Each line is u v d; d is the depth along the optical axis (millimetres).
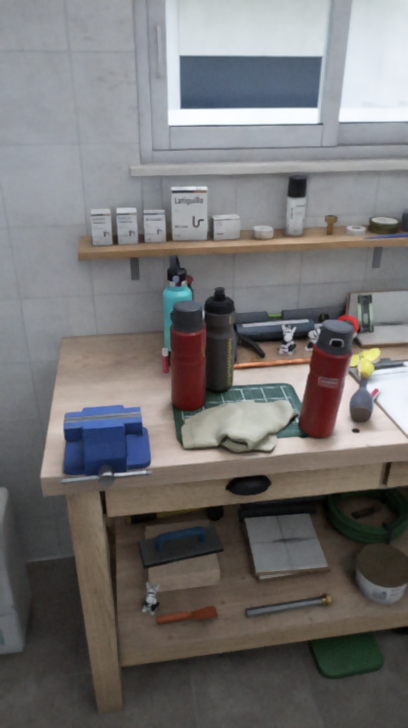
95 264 1530
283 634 1532
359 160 1494
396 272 1684
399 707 1558
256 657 1686
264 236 1459
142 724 1516
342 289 1683
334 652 1671
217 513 1825
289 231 1490
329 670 1622
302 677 1633
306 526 1775
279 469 1158
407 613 1574
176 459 1124
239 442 1138
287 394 1336
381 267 1668
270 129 1440
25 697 1579
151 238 1439
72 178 1416
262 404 1290
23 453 1784
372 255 1645
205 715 1538
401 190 1565
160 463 1113
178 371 1225
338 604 1565
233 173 1438
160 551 1637
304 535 1742
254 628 1498
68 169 1405
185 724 1517
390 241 1480
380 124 1507
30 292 1539
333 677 1618
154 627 1500
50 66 1294
